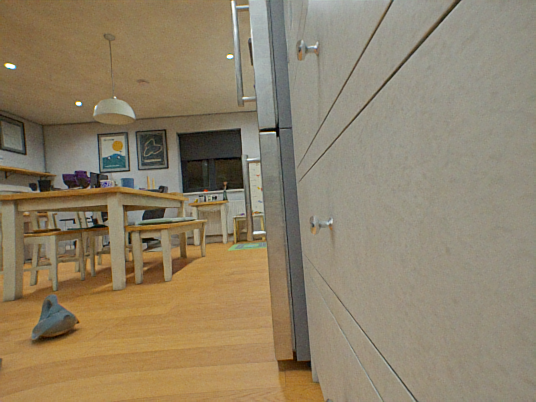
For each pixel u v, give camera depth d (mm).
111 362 1096
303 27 545
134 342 1256
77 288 2444
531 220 96
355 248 300
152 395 870
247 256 3485
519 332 107
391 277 213
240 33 3282
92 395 909
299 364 977
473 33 116
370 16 217
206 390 871
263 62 960
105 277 2847
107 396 893
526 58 96
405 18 166
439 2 137
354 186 287
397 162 188
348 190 309
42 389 994
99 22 2972
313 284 677
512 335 109
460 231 131
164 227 2412
